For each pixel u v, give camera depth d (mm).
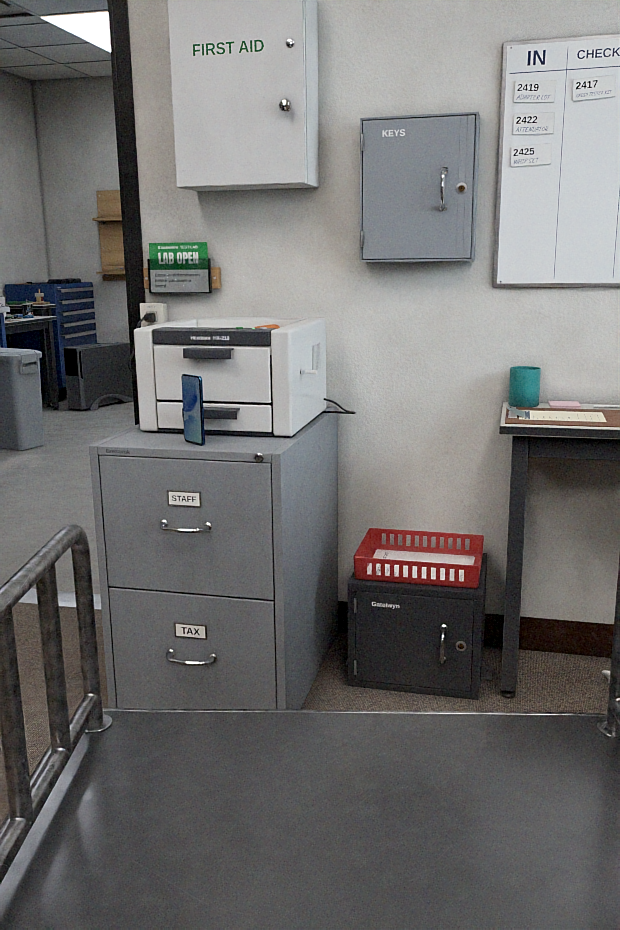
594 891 1155
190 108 2217
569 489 2368
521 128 2161
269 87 2158
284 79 2144
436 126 2142
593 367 2276
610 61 2084
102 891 1167
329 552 2452
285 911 1126
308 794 1369
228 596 2013
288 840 1262
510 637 2187
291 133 2172
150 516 2001
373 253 2253
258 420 2048
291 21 2108
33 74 6853
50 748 1509
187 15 2164
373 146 2189
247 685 2048
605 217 2169
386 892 1157
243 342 2011
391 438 2454
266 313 2453
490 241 2261
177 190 2429
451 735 1531
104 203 7189
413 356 2383
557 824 1290
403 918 1112
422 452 2442
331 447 2412
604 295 2227
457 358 2355
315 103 2251
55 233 7370
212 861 1221
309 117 2197
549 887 1163
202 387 1939
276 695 2040
